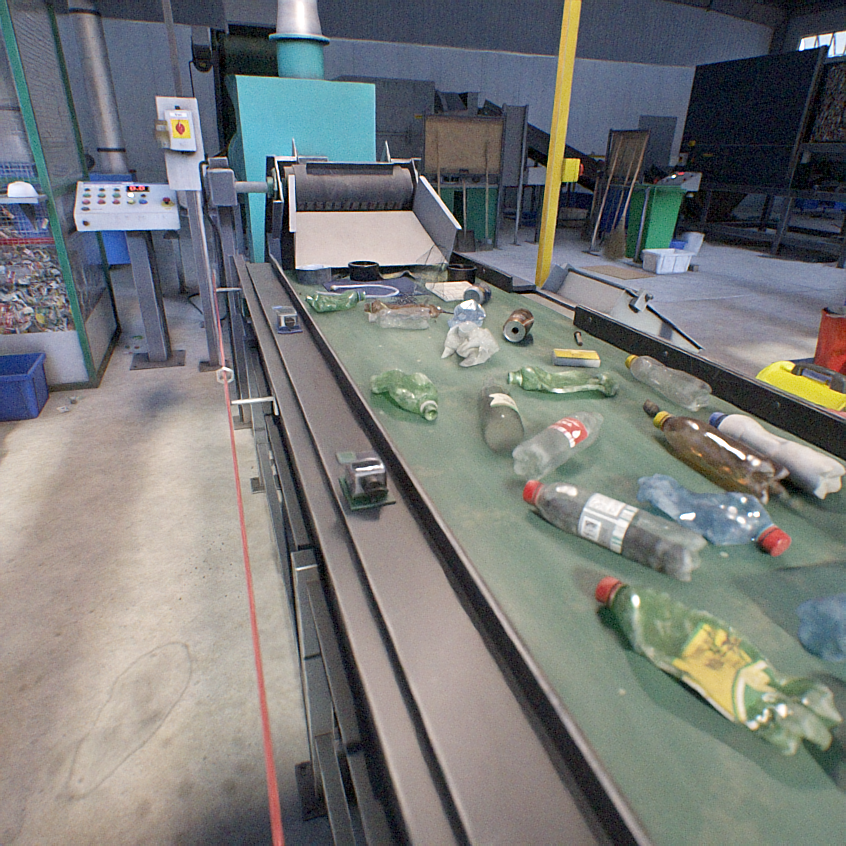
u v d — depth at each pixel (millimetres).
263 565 1979
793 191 8067
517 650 501
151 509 2261
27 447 2686
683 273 7002
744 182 8780
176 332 4346
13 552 2008
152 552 2026
